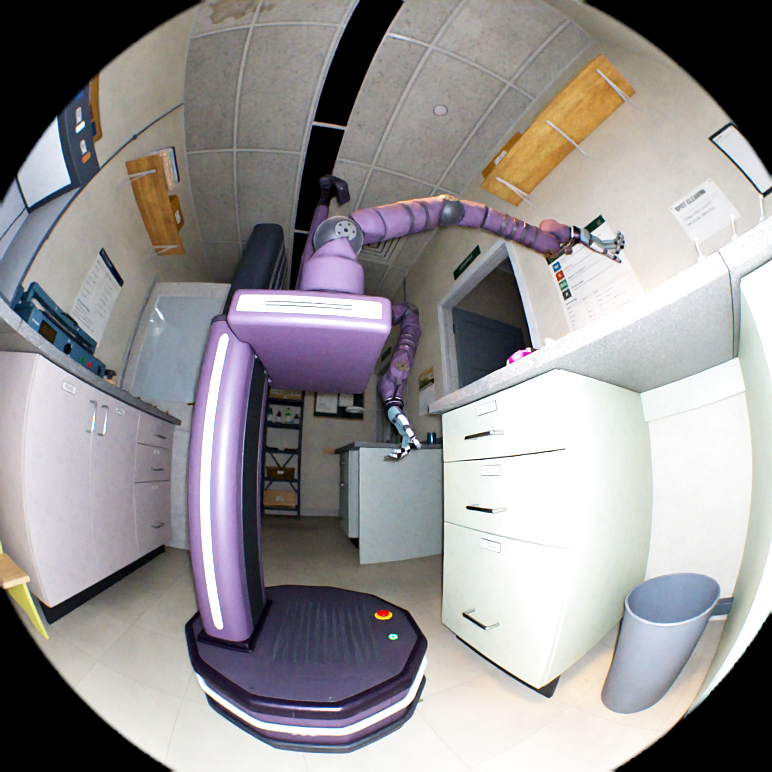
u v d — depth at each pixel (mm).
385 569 1510
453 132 1387
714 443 401
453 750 180
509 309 2825
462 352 2186
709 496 378
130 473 821
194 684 261
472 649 614
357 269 519
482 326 2386
